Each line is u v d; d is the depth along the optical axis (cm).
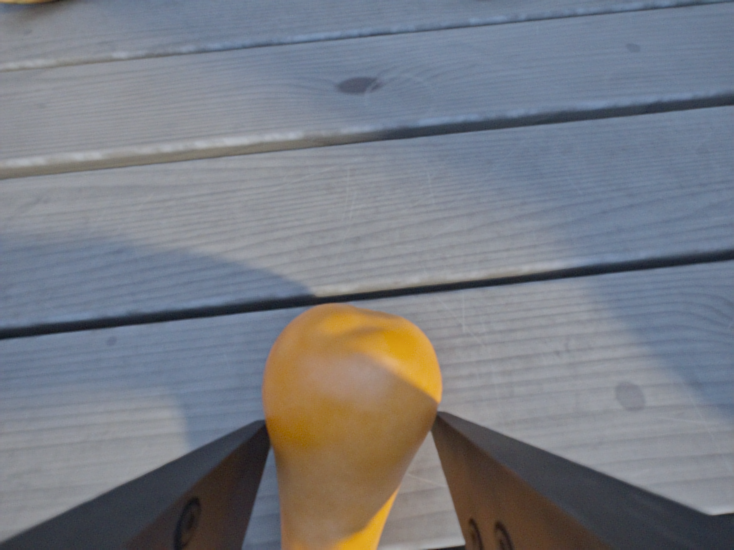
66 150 19.8
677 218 16.5
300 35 24.0
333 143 20.9
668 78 20.8
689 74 20.9
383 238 16.6
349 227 16.9
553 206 17.1
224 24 24.8
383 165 18.6
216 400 13.6
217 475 6.3
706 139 18.6
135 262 16.4
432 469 12.4
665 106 20.9
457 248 16.2
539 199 17.3
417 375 8.3
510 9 24.5
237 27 24.6
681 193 17.2
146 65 23.0
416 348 8.9
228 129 20.1
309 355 8.1
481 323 14.6
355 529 8.3
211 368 14.2
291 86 21.6
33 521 12.1
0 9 26.6
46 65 23.9
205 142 19.8
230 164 18.9
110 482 12.5
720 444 12.4
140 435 13.2
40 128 20.7
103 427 13.3
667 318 14.5
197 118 20.6
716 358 13.7
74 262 16.5
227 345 14.6
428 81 21.4
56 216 17.8
